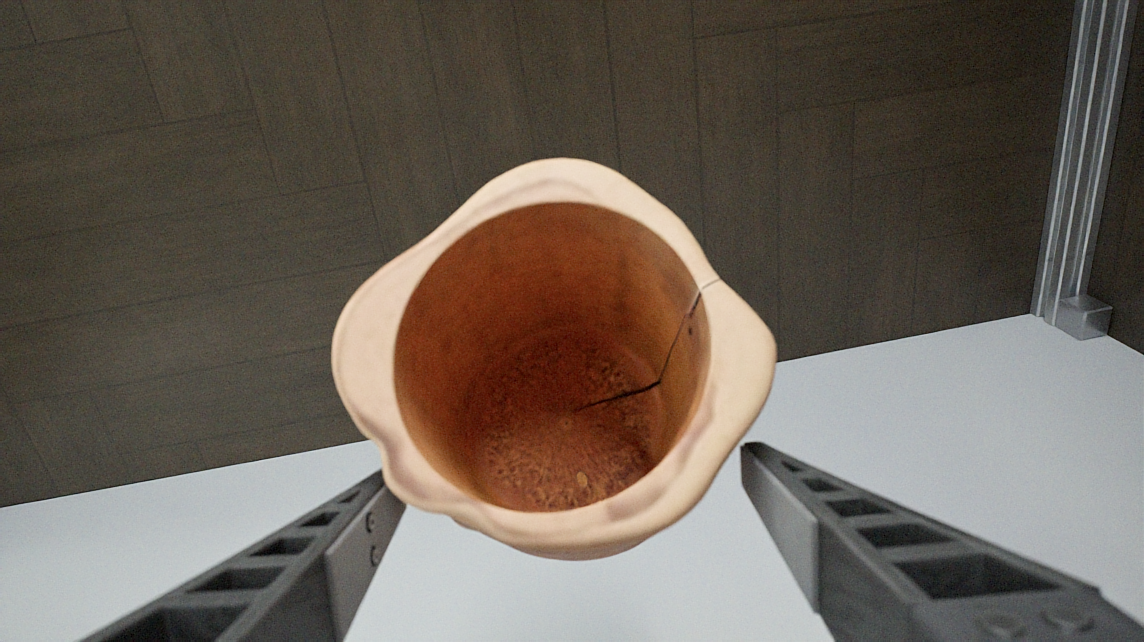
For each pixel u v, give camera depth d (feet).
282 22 1.559
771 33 1.714
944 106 1.849
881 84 1.802
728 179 1.849
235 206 1.705
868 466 1.640
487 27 1.622
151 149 1.626
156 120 1.603
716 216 1.886
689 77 1.730
